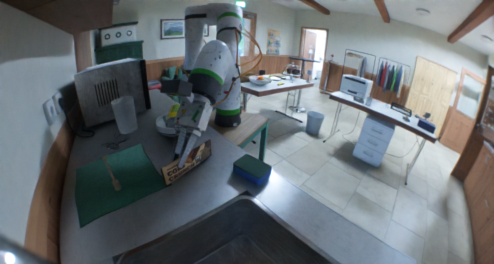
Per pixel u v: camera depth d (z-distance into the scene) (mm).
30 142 222
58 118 456
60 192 332
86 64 1523
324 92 5195
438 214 1062
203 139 648
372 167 1929
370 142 1839
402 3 1889
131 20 2505
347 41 4396
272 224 374
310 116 2530
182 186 432
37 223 153
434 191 1384
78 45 1336
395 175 1759
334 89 5320
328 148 2318
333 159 2087
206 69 447
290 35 5646
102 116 696
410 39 2875
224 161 539
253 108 3534
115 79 679
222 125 944
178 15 3096
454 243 659
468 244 525
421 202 1287
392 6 2270
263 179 456
